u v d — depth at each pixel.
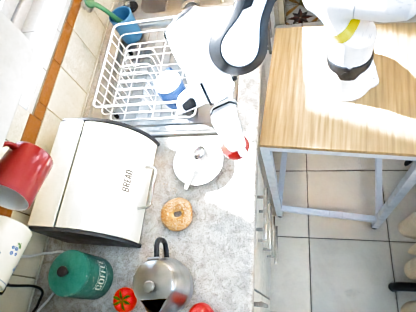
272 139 1.046
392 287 1.493
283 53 1.172
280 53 1.175
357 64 0.912
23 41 0.540
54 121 1.035
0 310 0.836
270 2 0.550
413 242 1.581
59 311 0.896
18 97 0.528
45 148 0.996
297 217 1.757
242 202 0.896
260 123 1.266
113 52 1.256
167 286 0.733
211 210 0.908
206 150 0.979
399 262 1.560
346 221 1.690
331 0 0.764
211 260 0.853
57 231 0.812
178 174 0.958
